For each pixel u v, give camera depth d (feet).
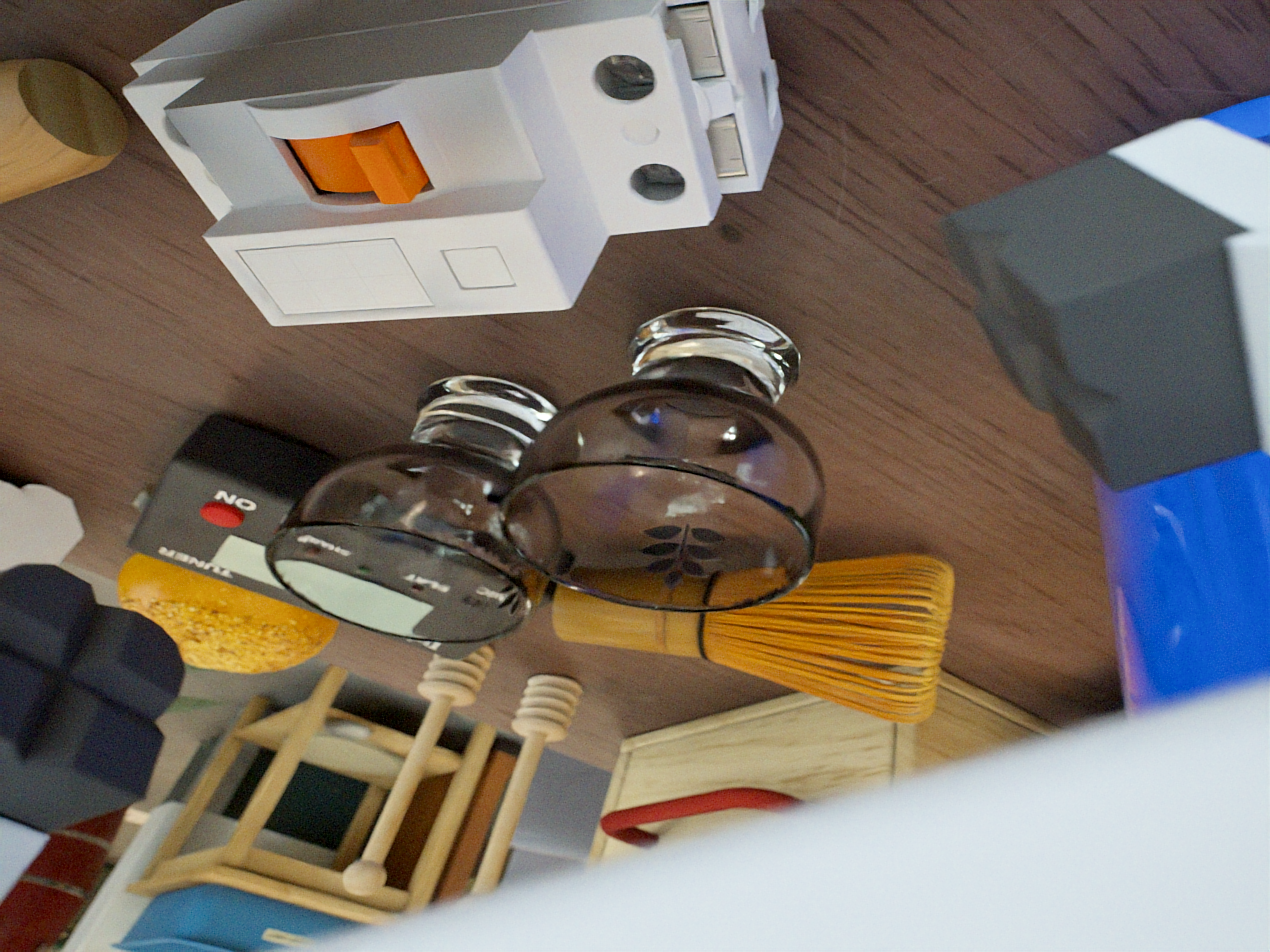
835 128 0.597
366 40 0.457
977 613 1.021
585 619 0.957
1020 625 1.027
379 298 0.468
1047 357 0.184
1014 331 0.212
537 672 1.316
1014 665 1.098
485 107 0.406
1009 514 0.878
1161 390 0.179
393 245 0.439
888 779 1.032
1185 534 0.377
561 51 0.423
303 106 0.403
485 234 0.425
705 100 0.460
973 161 0.601
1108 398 0.181
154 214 0.744
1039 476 0.829
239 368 0.881
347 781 9.111
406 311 0.473
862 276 0.686
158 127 0.492
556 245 0.440
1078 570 0.931
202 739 9.686
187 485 0.904
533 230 0.421
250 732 7.952
